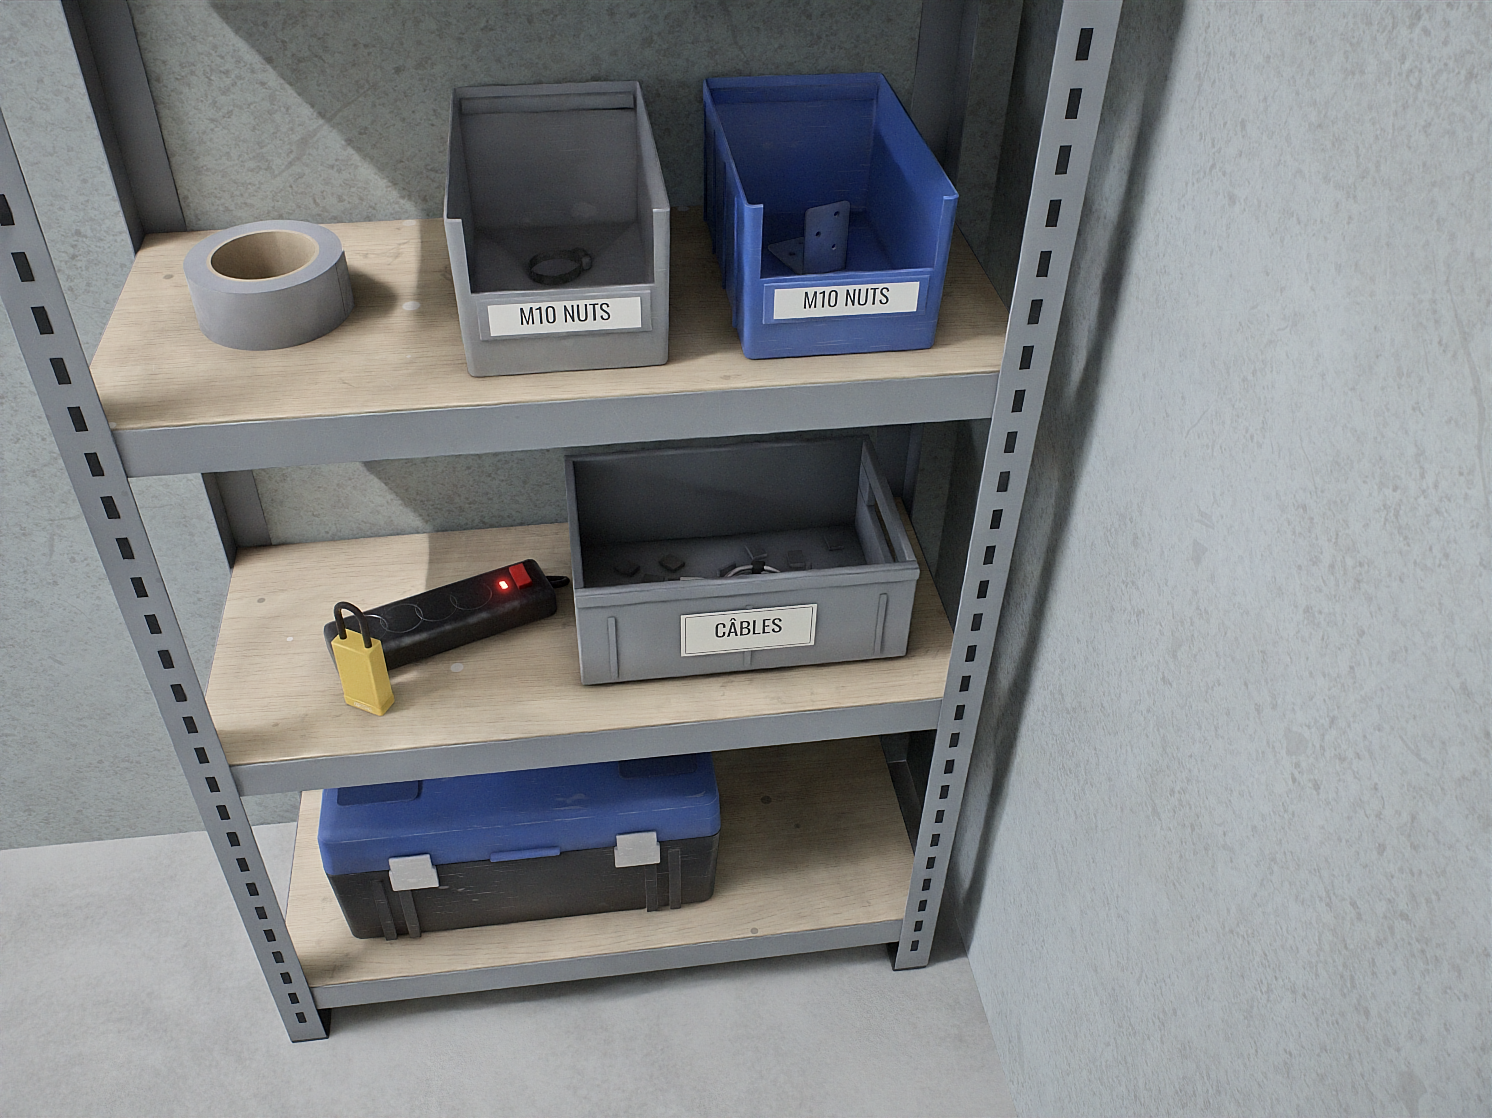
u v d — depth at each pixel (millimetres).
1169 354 881
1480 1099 616
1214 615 847
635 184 1102
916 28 1092
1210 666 858
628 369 953
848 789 1548
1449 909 630
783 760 1580
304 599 1268
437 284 1042
